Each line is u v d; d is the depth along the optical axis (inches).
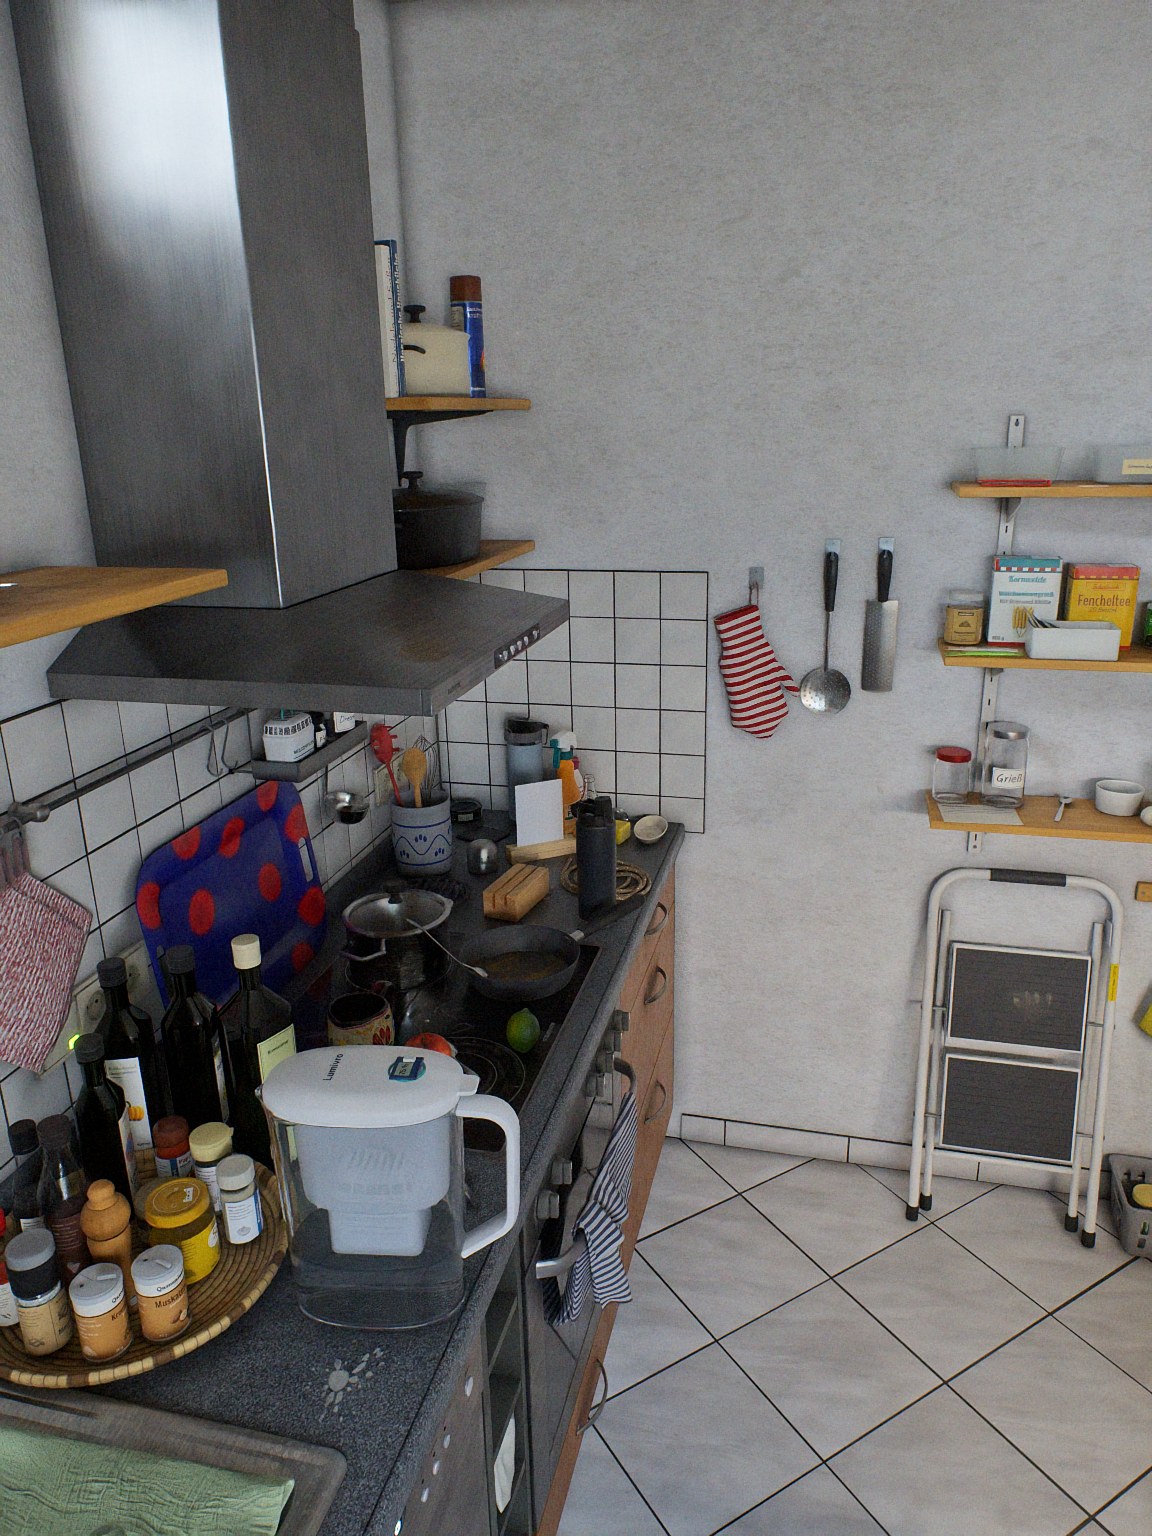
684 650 92.45
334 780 80.81
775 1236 94.75
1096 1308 86.49
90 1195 43.02
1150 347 77.54
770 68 78.05
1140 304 76.89
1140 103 73.38
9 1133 45.81
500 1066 61.12
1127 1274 89.80
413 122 85.09
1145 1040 93.15
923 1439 75.80
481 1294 45.75
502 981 66.67
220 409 50.23
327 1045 63.53
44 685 51.39
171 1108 58.28
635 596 92.06
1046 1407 78.04
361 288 58.78
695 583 90.46
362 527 60.55
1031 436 81.15
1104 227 76.02
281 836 72.72
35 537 50.29
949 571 85.47
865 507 85.56
